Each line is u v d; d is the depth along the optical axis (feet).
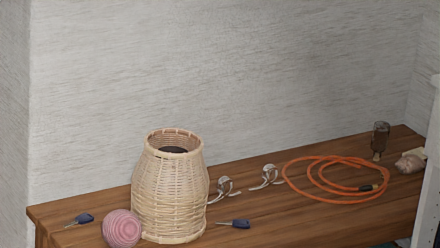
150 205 8.920
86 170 9.636
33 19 8.809
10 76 9.376
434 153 8.700
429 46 10.425
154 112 9.658
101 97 9.368
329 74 10.272
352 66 10.343
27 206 9.443
